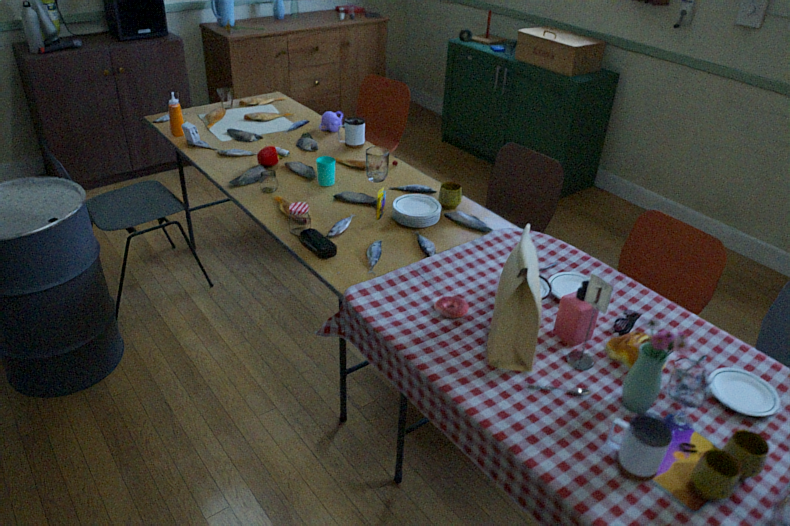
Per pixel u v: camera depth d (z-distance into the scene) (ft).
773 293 10.496
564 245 6.807
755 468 4.134
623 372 5.181
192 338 8.874
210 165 8.294
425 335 5.467
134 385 8.030
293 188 7.815
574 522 4.069
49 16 11.241
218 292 9.837
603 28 12.500
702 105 11.350
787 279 10.894
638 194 13.007
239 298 9.729
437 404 5.074
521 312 4.937
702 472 4.038
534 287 4.820
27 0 10.925
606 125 13.014
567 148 12.505
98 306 7.744
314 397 8.011
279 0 14.131
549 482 4.147
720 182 11.531
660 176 12.515
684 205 12.281
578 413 4.764
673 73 11.609
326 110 15.131
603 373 5.161
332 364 8.553
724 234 11.729
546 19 13.482
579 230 12.058
